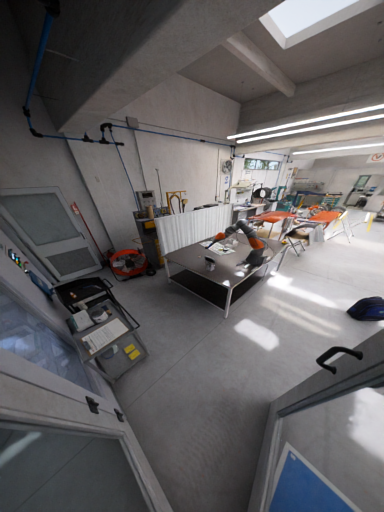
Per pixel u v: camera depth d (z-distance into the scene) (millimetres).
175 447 1170
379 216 6581
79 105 1547
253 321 2168
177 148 3665
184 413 1338
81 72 1286
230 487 1014
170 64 1000
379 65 2749
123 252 2875
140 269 3269
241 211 5486
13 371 538
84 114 1713
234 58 2656
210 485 1022
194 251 2670
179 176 4038
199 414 1330
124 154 3005
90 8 945
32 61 1744
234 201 6143
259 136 3918
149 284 2993
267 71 2782
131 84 1198
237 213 5553
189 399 1422
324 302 2455
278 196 8533
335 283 2874
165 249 2564
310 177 9061
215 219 3136
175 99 3174
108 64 1062
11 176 2207
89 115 1743
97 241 3388
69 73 1400
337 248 4221
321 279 2995
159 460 1118
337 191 8595
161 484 1030
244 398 1418
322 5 1980
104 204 3071
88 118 1825
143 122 2981
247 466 1085
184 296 2664
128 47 905
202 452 1146
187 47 874
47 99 1966
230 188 5137
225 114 4137
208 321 2188
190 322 2181
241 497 981
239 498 978
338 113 2669
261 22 2047
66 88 1553
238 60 2704
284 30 2307
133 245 4034
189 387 1504
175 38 816
